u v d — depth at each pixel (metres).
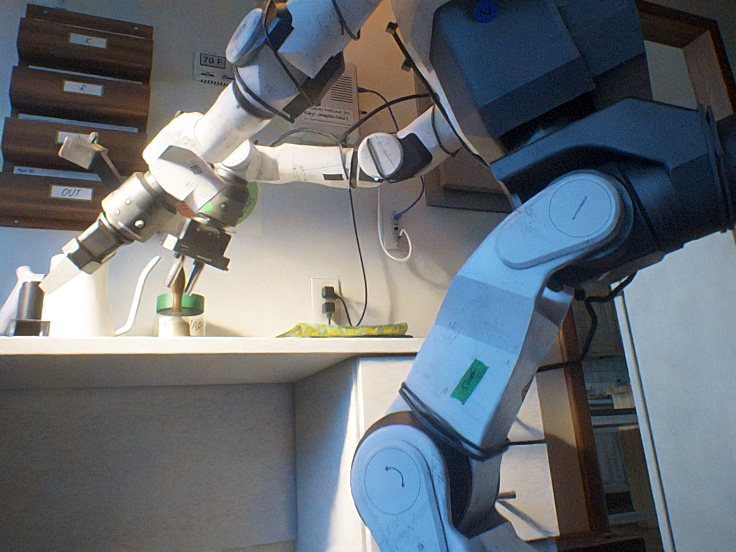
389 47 1.913
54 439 1.179
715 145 0.673
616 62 0.733
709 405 2.525
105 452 1.204
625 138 0.716
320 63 0.799
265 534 1.262
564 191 0.702
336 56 0.808
